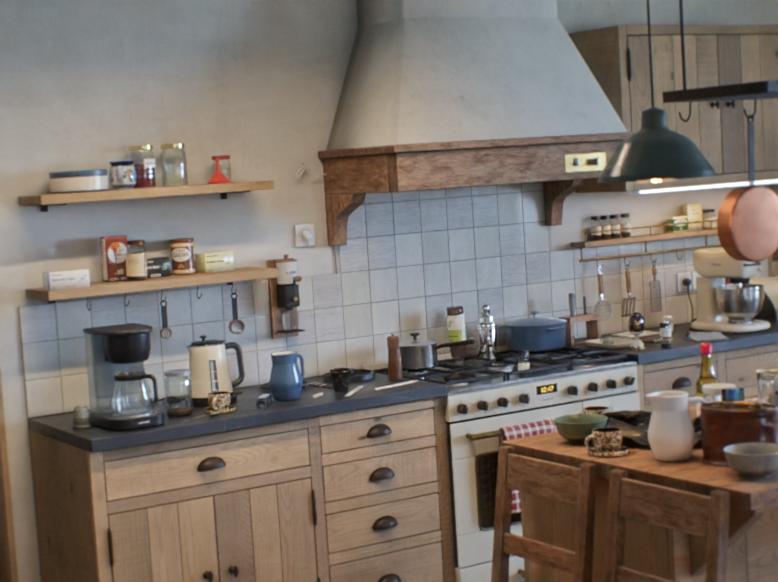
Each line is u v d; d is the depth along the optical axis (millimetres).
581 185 6223
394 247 5973
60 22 5227
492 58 5712
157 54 5422
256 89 5637
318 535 5167
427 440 5392
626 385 5849
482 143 5508
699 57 6367
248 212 5639
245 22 5603
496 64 5711
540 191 6349
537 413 5613
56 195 4992
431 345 5788
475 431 5465
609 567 3714
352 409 5188
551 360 5854
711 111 6415
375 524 5283
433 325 6085
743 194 4266
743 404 3739
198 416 5022
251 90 5627
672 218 6673
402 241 5993
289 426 5092
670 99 4056
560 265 6420
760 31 6550
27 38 5167
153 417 4855
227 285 5592
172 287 5225
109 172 5203
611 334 6537
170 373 5032
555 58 5869
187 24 5480
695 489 3538
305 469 5131
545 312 6388
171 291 5474
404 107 5431
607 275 6561
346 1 5829
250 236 5647
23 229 5184
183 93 5481
